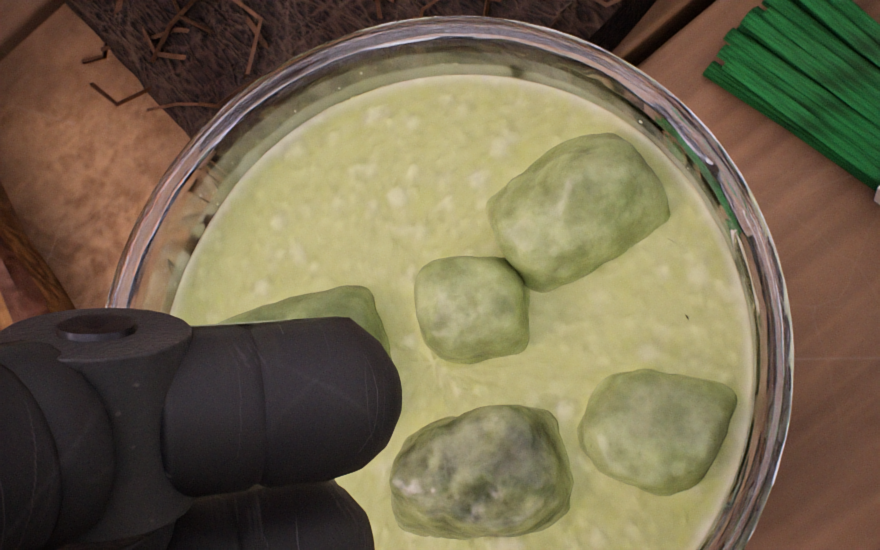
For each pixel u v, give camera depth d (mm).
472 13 271
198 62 290
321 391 82
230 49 290
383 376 85
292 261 165
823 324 252
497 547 147
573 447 147
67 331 78
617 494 144
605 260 149
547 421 147
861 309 250
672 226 149
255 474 82
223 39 290
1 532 67
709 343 145
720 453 141
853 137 249
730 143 266
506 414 145
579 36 264
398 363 157
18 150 330
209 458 79
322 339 84
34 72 334
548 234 145
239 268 167
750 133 265
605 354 148
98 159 321
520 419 145
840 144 249
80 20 332
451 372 154
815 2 255
